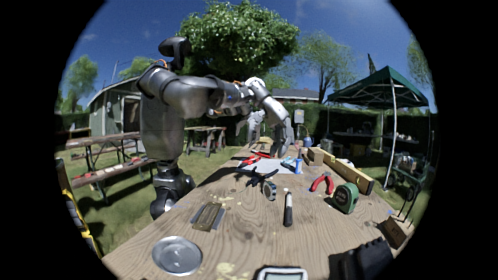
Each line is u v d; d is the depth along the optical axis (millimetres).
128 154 2618
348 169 397
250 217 252
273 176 488
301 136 4569
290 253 143
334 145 2712
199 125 5236
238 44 2959
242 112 526
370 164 2230
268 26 4178
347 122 4152
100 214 443
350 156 3331
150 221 822
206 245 160
